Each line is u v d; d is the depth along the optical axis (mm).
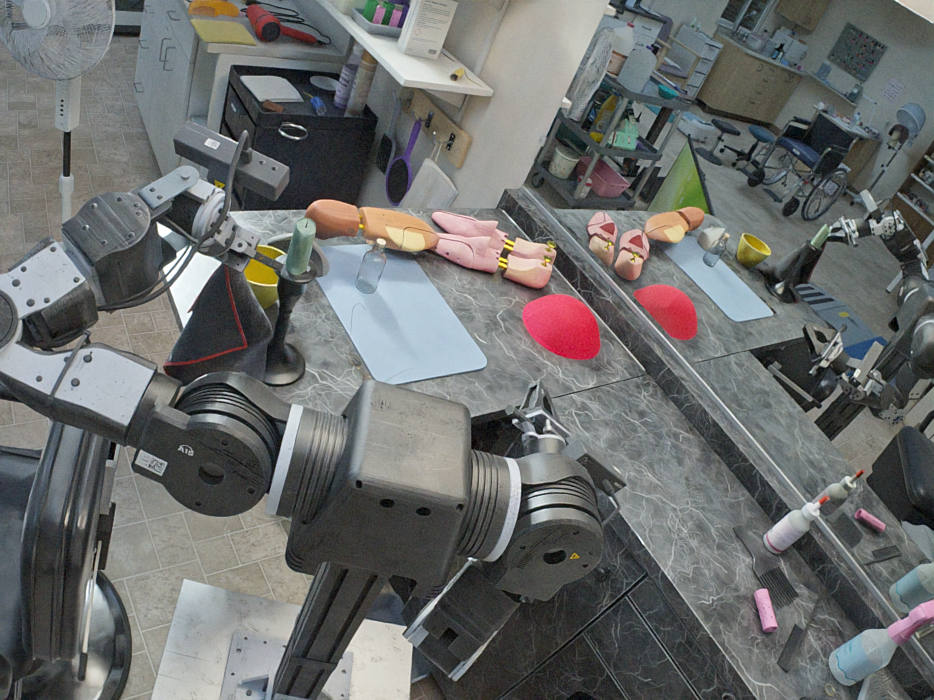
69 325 516
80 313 510
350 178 2048
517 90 1530
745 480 1124
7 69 2964
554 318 1213
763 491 1096
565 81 1405
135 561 1547
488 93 1576
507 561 576
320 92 2022
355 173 2044
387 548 541
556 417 928
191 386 542
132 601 1470
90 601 878
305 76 2051
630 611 984
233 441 493
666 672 935
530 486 591
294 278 811
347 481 489
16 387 455
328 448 525
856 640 856
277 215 1207
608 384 1204
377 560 555
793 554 1043
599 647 1049
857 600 963
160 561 1575
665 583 918
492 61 1584
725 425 1161
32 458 1143
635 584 991
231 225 639
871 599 959
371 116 1972
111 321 2075
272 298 980
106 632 1359
